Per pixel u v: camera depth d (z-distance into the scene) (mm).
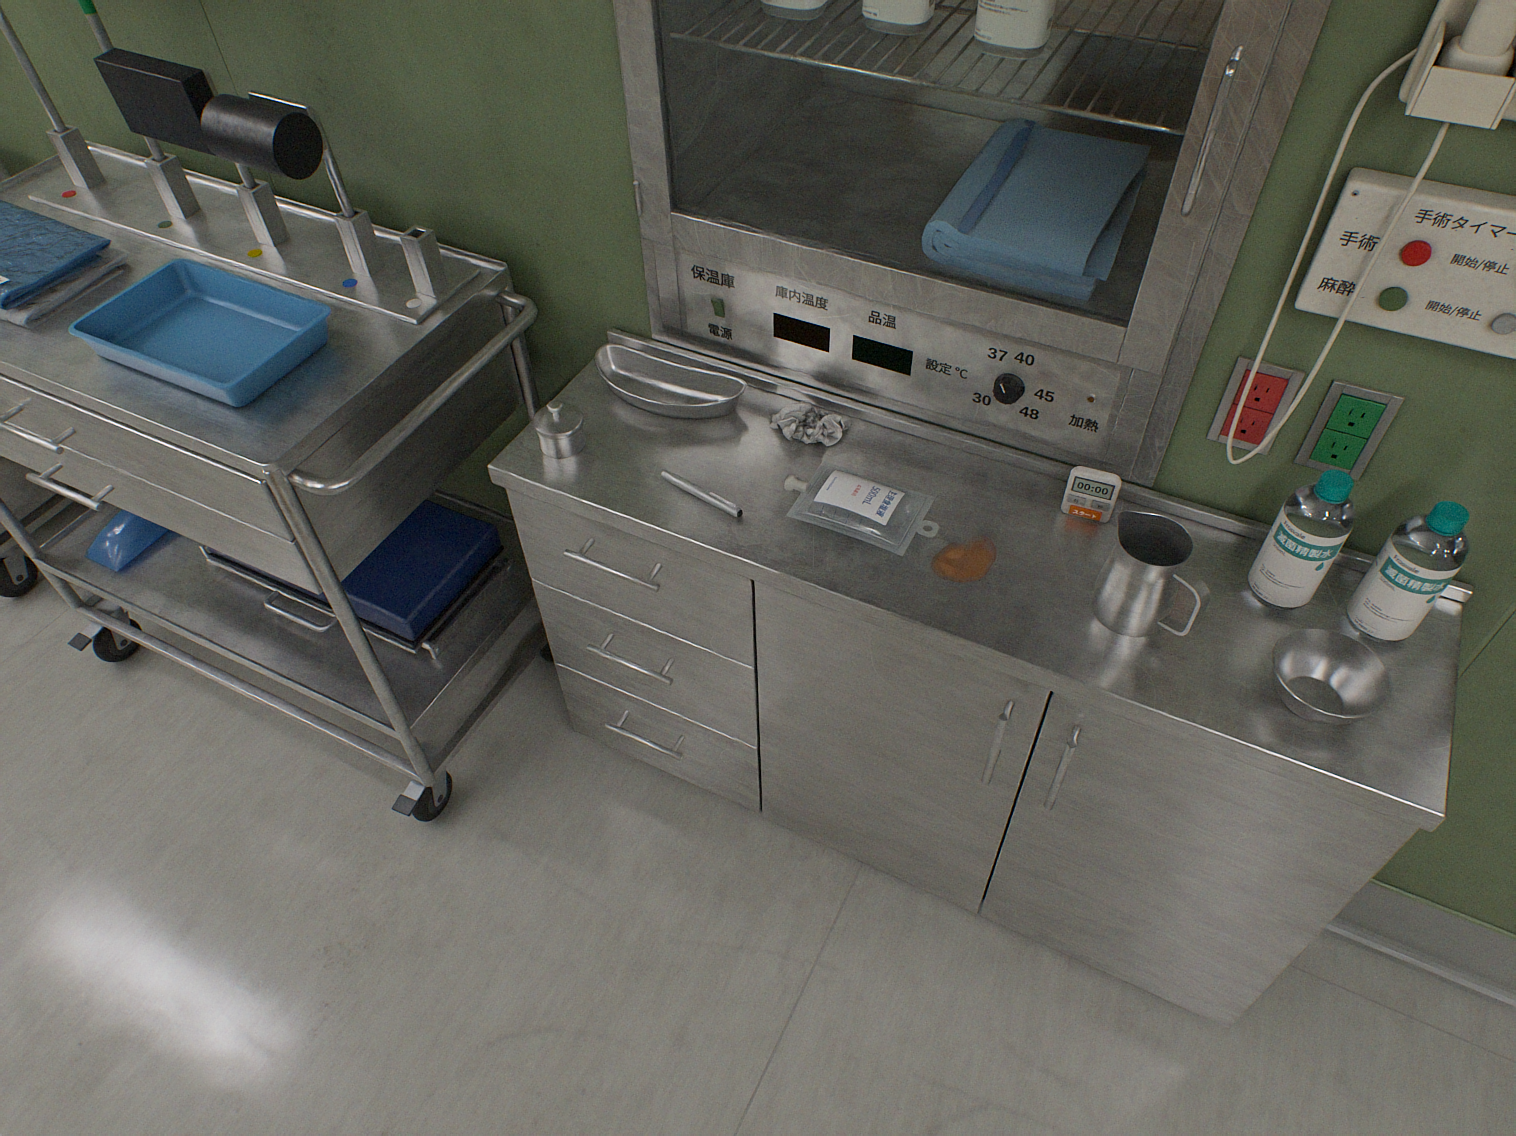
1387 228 966
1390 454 1170
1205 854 1312
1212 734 1126
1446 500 1177
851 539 1322
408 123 1516
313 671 1821
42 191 1733
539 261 1586
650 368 1528
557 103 1368
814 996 1728
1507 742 1368
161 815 1976
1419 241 973
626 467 1419
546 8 1278
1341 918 1776
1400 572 1118
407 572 1846
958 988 1732
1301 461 1219
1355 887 1222
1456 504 1085
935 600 1252
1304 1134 1581
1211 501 1322
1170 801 1271
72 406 1407
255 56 1567
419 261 1470
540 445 1437
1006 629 1221
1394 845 1143
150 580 1970
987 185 1357
